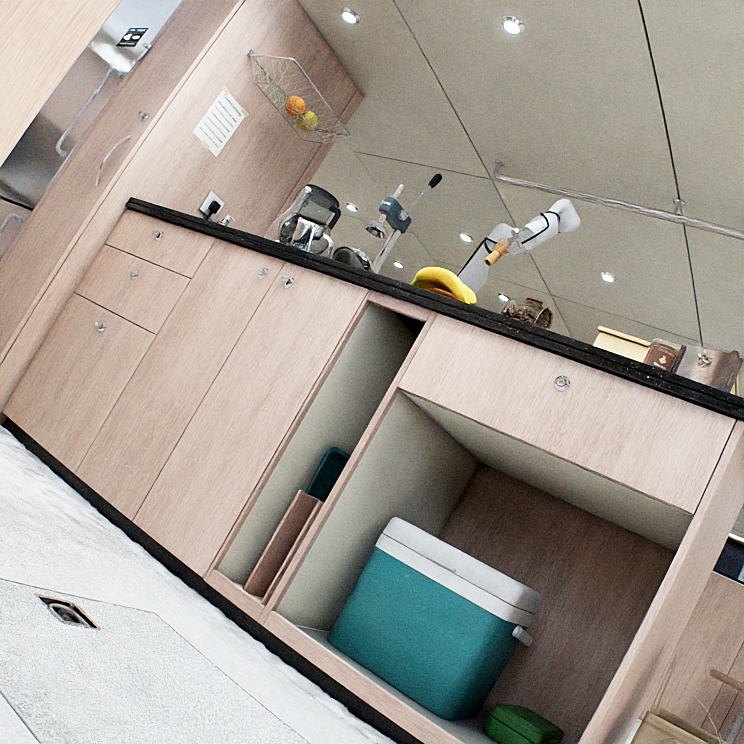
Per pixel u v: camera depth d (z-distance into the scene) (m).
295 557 1.604
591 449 1.403
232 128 2.666
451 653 1.539
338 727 1.312
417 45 2.588
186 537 1.759
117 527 1.911
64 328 2.329
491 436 1.616
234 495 1.745
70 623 1.092
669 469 1.319
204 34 2.490
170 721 0.952
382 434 1.685
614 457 1.376
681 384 1.358
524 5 2.103
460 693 1.511
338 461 1.933
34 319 2.309
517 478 2.043
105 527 1.855
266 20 2.606
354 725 1.362
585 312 4.111
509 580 1.553
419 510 1.952
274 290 1.959
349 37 2.759
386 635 1.617
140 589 1.500
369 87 3.048
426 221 4.111
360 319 1.812
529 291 4.273
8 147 0.387
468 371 1.596
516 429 1.492
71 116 2.698
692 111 2.137
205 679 1.188
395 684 1.564
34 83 0.385
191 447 1.868
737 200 2.415
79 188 2.437
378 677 1.585
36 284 2.317
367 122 3.360
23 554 1.275
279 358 1.854
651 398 1.388
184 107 2.476
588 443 1.411
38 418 2.207
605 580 1.844
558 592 1.886
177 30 2.597
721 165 2.294
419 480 1.895
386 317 1.893
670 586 1.237
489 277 4.406
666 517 1.424
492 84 2.579
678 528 1.467
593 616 1.820
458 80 2.666
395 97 3.019
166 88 2.447
